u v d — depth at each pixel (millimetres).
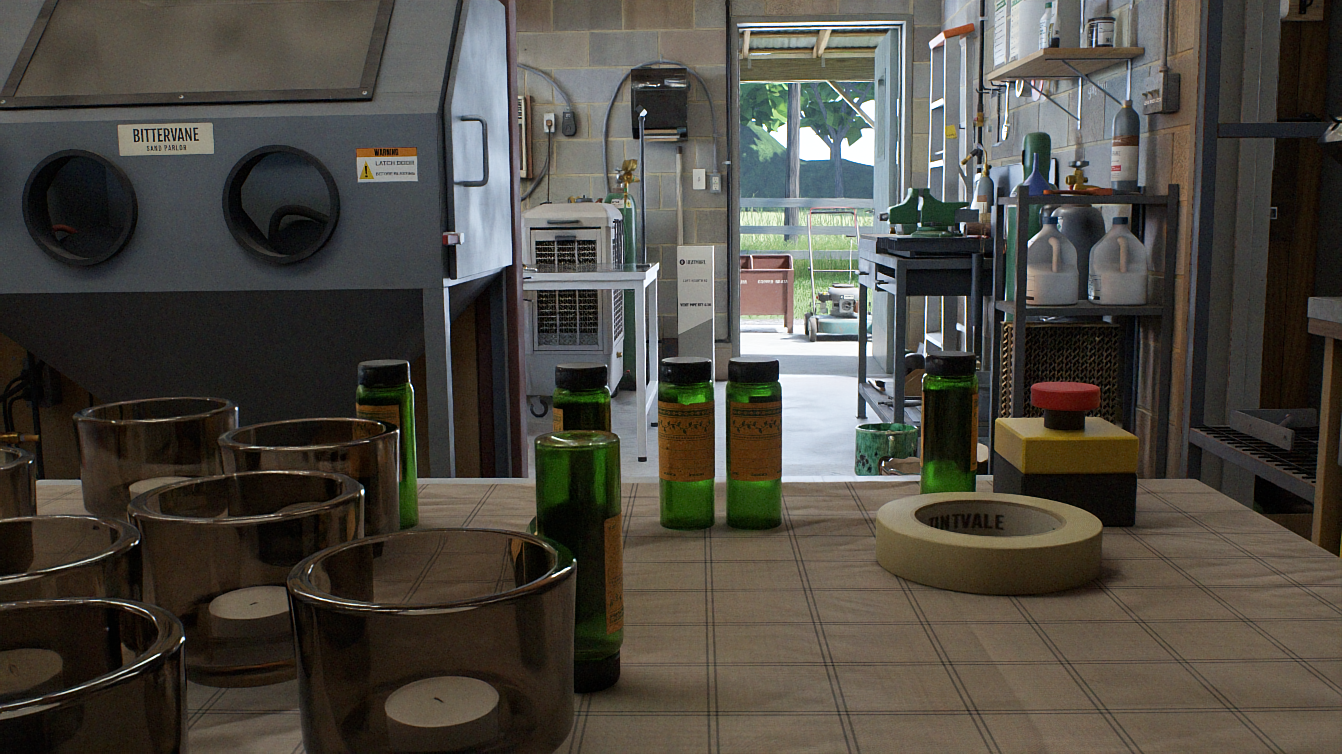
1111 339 3417
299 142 1910
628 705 453
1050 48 3504
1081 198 3259
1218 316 3177
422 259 1929
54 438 2607
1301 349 3993
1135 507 693
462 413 2560
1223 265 3157
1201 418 2057
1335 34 3791
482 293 2526
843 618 546
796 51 10264
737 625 539
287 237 2027
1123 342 3704
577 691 463
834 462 4726
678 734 427
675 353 6898
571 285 4694
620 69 6785
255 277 1945
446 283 1955
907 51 6699
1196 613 544
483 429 2568
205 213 1933
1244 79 3074
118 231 2035
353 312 1975
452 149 1933
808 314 9465
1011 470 715
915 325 6924
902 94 6816
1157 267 3409
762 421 688
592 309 5710
